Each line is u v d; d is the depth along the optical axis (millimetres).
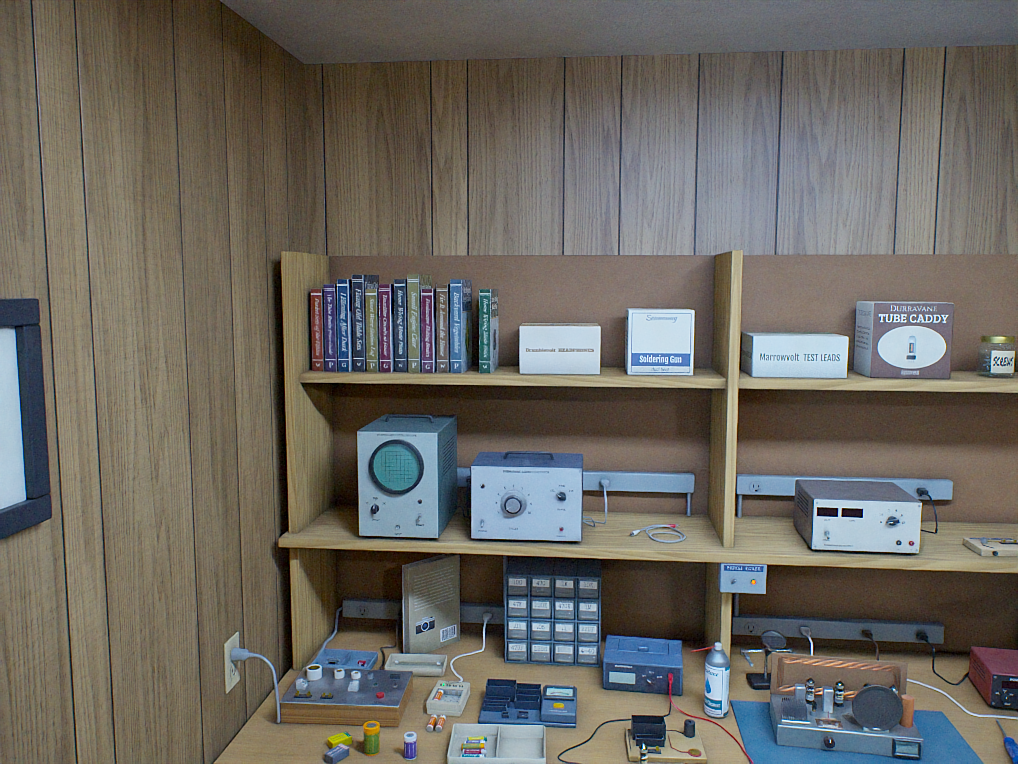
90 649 1332
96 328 1337
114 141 1379
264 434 2014
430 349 2066
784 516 2221
